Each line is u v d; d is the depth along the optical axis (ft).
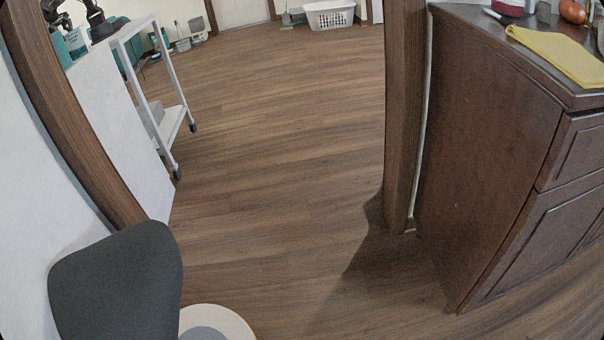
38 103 1.846
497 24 1.419
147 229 1.853
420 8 1.851
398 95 2.504
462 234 2.202
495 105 1.482
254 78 7.759
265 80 7.547
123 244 1.817
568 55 1.043
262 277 3.555
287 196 4.495
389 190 3.451
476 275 1.988
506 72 1.292
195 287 3.538
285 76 7.538
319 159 4.991
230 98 7.121
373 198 4.215
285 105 6.434
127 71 3.695
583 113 0.900
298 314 3.136
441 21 1.828
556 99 0.944
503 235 1.588
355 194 4.323
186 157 5.624
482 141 1.716
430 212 2.879
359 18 10.041
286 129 5.760
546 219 1.438
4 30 1.296
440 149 2.409
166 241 1.785
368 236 3.769
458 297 2.340
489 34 1.296
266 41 10.057
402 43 2.089
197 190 4.882
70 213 2.270
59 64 2.061
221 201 4.615
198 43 11.410
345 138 5.296
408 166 2.898
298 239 3.905
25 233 1.595
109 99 3.210
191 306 3.211
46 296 1.640
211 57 9.833
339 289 3.296
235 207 4.481
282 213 4.269
